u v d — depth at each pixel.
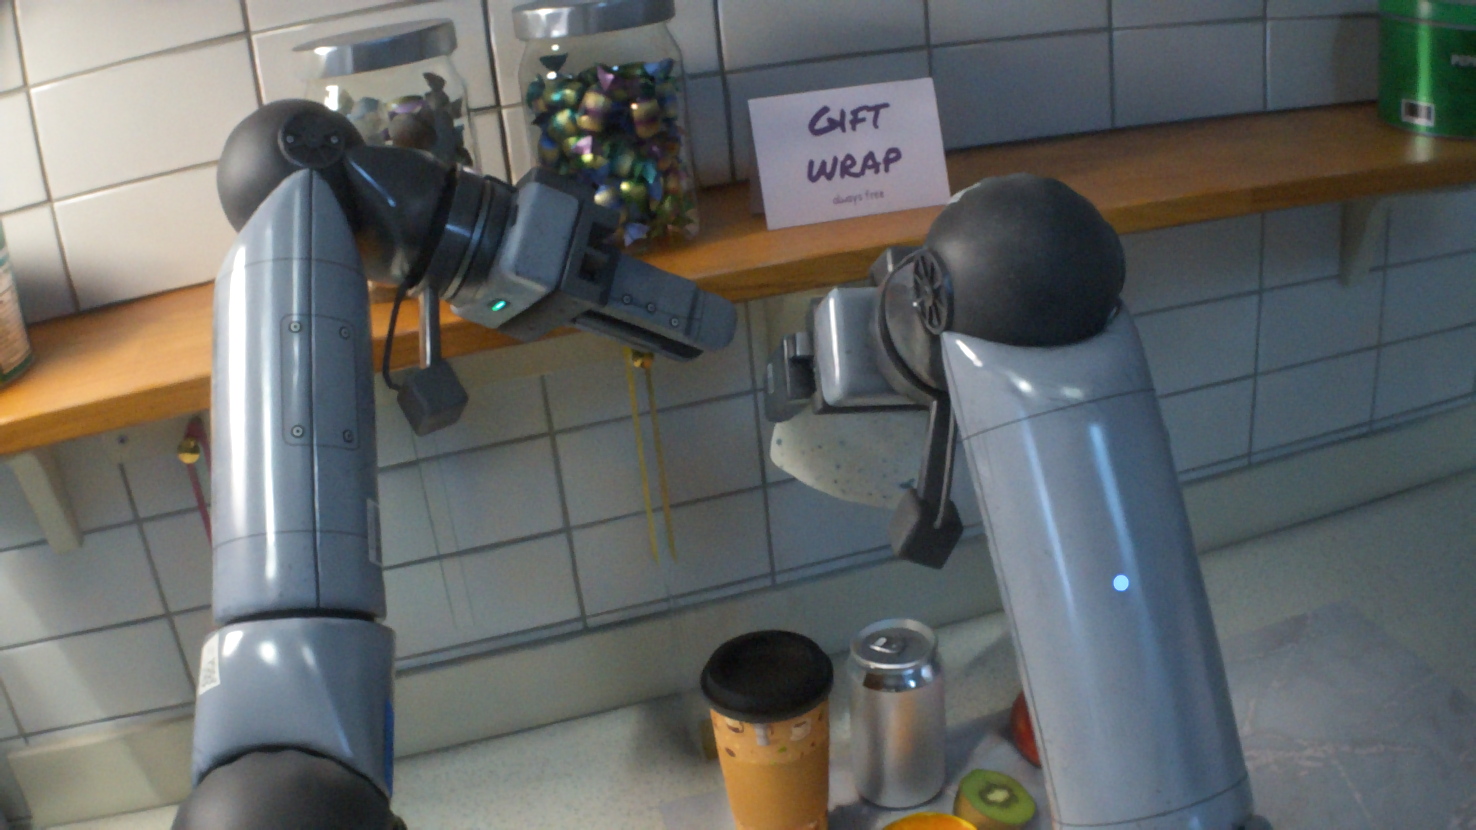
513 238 0.587
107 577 0.874
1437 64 0.872
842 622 1.057
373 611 0.518
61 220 0.772
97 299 0.799
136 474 0.852
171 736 0.925
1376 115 0.976
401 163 0.575
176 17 0.746
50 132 0.748
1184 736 0.416
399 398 0.590
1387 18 0.902
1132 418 0.431
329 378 0.528
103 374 0.673
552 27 0.693
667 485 0.974
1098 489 0.425
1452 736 0.860
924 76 0.906
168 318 0.757
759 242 0.758
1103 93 0.950
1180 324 1.052
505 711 0.999
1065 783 0.435
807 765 0.781
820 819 0.813
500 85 0.826
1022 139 0.948
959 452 1.037
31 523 0.841
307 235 0.541
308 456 0.513
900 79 0.902
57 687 0.893
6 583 0.851
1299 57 0.987
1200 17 0.948
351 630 0.495
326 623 0.489
